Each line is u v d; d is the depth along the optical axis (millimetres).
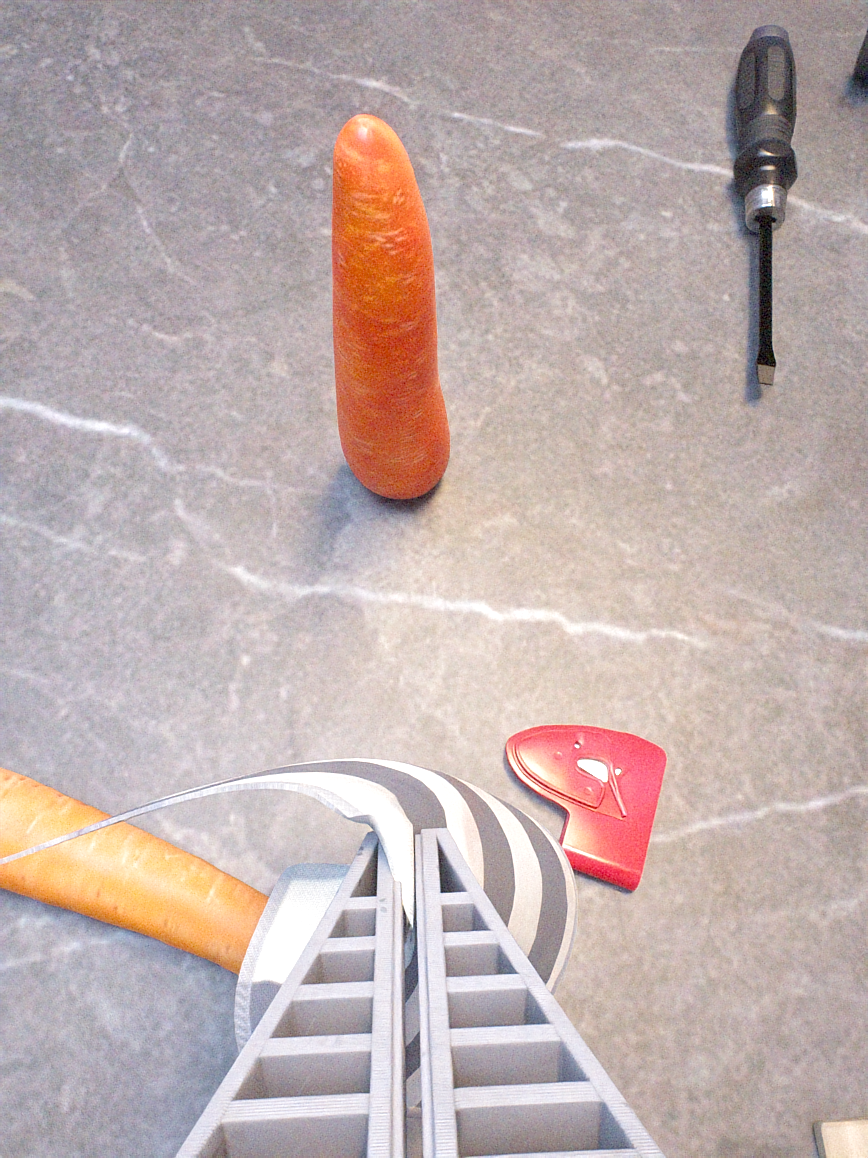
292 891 167
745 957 358
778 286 478
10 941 346
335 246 288
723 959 358
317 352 447
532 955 228
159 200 475
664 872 368
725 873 369
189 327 448
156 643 390
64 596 395
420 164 494
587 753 375
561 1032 110
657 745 387
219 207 476
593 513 424
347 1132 102
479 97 514
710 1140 335
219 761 374
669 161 505
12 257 457
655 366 456
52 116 491
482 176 493
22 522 407
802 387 456
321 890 165
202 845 362
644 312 467
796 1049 348
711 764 385
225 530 411
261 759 375
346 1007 117
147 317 449
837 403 454
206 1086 332
